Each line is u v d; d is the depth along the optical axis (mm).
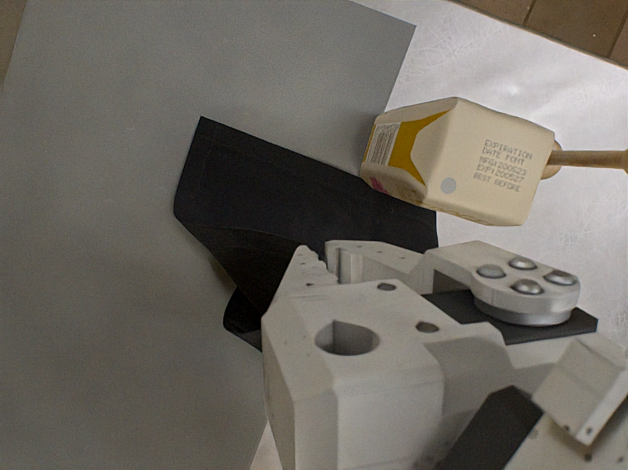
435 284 134
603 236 282
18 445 301
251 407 295
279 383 102
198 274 285
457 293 127
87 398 296
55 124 275
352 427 87
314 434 89
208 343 290
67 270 286
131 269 286
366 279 167
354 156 275
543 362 99
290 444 96
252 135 273
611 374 62
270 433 302
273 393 111
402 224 275
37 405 298
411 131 194
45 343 292
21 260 286
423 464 93
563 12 1173
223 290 286
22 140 277
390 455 90
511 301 109
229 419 296
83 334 291
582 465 66
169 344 291
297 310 110
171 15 267
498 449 81
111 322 290
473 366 96
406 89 274
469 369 95
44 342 292
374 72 268
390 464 91
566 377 67
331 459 89
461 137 173
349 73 269
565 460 68
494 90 273
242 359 291
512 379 96
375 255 165
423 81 273
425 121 184
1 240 285
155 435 299
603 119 274
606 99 272
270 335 111
